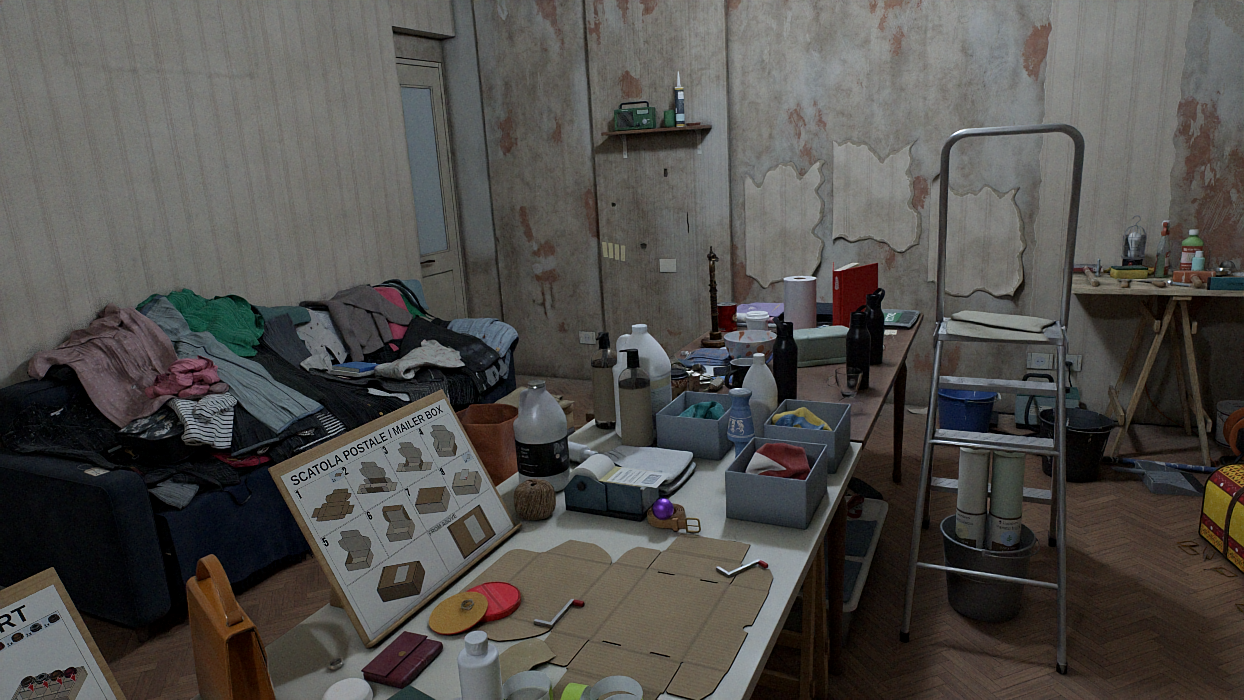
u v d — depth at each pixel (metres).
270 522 2.958
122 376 3.043
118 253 3.322
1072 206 2.228
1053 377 4.175
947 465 3.676
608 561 1.480
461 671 0.953
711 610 1.304
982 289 4.216
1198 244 3.535
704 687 1.119
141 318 3.141
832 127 4.343
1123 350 4.006
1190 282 3.452
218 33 3.683
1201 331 3.845
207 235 3.689
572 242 5.214
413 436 1.518
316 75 4.214
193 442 2.797
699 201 4.716
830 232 4.485
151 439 2.750
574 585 1.405
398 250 4.860
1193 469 3.439
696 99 4.573
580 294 5.285
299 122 4.131
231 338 3.320
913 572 2.405
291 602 2.840
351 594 1.273
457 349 4.158
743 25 4.412
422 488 1.481
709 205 4.696
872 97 4.219
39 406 2.826
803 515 1.555
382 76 4.656
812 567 1.909
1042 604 2.559
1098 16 3.715
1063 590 2.234
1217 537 2.786
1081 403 4.148
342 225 4.438
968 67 3.994
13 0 2.924
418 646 1.231
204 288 3.689
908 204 4.270
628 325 5.126
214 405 2.888
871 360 2.673
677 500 1.727
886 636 2.444
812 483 1.588
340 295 4.273
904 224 4.303
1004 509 2.435
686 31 4.502
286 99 4.049
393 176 4.785
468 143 5.406
